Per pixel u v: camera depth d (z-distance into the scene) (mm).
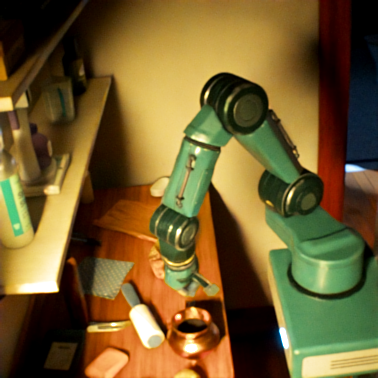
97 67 1850
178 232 920
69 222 1025
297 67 1881
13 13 1070
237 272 2298
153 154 2019
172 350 1223
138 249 1647
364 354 855
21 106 996
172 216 934
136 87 1892
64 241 971
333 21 1784
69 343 1308
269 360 2340
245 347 2422
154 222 943
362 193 3471
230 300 2371
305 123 1985
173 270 1013
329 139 1998
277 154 959
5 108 726
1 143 884
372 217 3226
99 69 1854
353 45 6302
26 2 1064
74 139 1358
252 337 2459
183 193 912
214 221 2170
